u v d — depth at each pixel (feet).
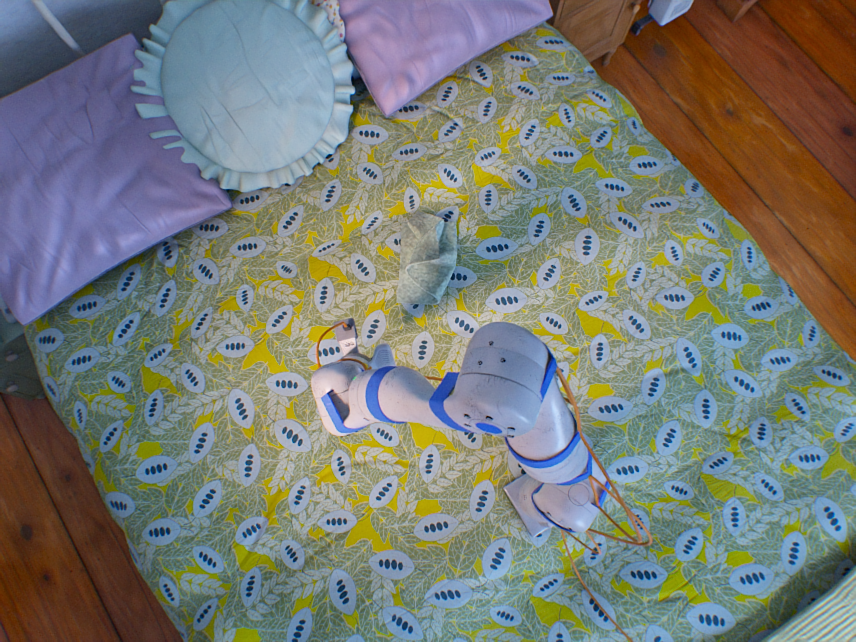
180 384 4.615
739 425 4.551
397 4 4.840
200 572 4.364
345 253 4.847
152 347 4.717
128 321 4.785
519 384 2.162
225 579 4.351
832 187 7.761
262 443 4.475
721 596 4.194
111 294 4.853
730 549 4.283
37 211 4.366
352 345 3.782
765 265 5.047
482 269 4.790
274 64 4.661
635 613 4.166
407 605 4.191
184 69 4.616
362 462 4.442
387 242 4.860
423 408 2.412
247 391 4.577
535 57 5.460
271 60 4.652
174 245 4.939
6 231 4.360
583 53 7.442
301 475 4.438
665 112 8.045
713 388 4.621
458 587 4.186
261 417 4.534
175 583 4.390
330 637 4.145
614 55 8.275
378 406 2.668
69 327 4.824
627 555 4.298
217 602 4.328
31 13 4.647
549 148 5.120
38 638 6.401
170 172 4.627
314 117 4.884
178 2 4.659
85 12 4.886
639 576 4.234
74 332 4.808
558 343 4.651
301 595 4.236
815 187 7.761
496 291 4.719
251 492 4.433
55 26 4.174
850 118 8.024
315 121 4.894
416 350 4.657
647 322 4.705
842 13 8.460
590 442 4.442
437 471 4.451
